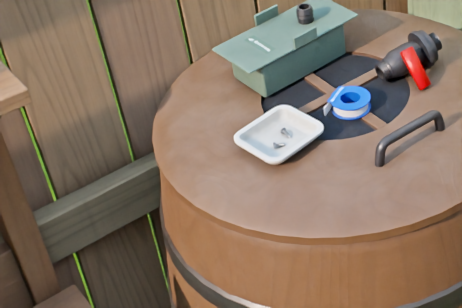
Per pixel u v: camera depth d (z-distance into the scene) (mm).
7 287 1410
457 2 1618
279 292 1103
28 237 1367
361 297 1091
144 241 1683
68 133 1477
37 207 1506
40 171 1478
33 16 1351
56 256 1524
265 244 1075
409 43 1225
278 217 1057
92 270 1638
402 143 1128
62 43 1399
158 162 1174
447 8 1648
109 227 1565
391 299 1099
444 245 1091
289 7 1645
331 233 1042
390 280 1086
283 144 1135
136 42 1480
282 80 1230
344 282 1079
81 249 1601
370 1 1766
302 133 1155
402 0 1821
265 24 1266
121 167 1573
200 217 1121
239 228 1071
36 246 1383
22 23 1346
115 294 1698
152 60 1515
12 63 1365
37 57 1384
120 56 1473
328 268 1071
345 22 1257
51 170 1490
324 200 1063
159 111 1256
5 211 1322
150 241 1692
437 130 1142
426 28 1334
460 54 1273
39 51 1382
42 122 1439
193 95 1252
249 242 1084
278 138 1151
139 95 1530
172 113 1225
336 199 1062
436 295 1116
